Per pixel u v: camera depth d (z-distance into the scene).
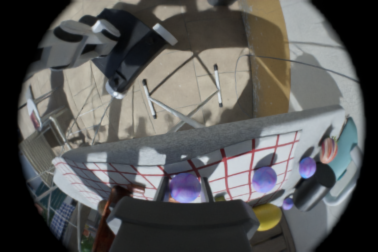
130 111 1.035
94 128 1.123
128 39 0.585
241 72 0.874
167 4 0.575
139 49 0.615
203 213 0.070
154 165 0.141
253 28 0.568
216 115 1.068
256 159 0.138
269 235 0.436
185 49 0.793
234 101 1.002
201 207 0.075
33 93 0.737
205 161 0.136
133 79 0.769
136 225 0.056
